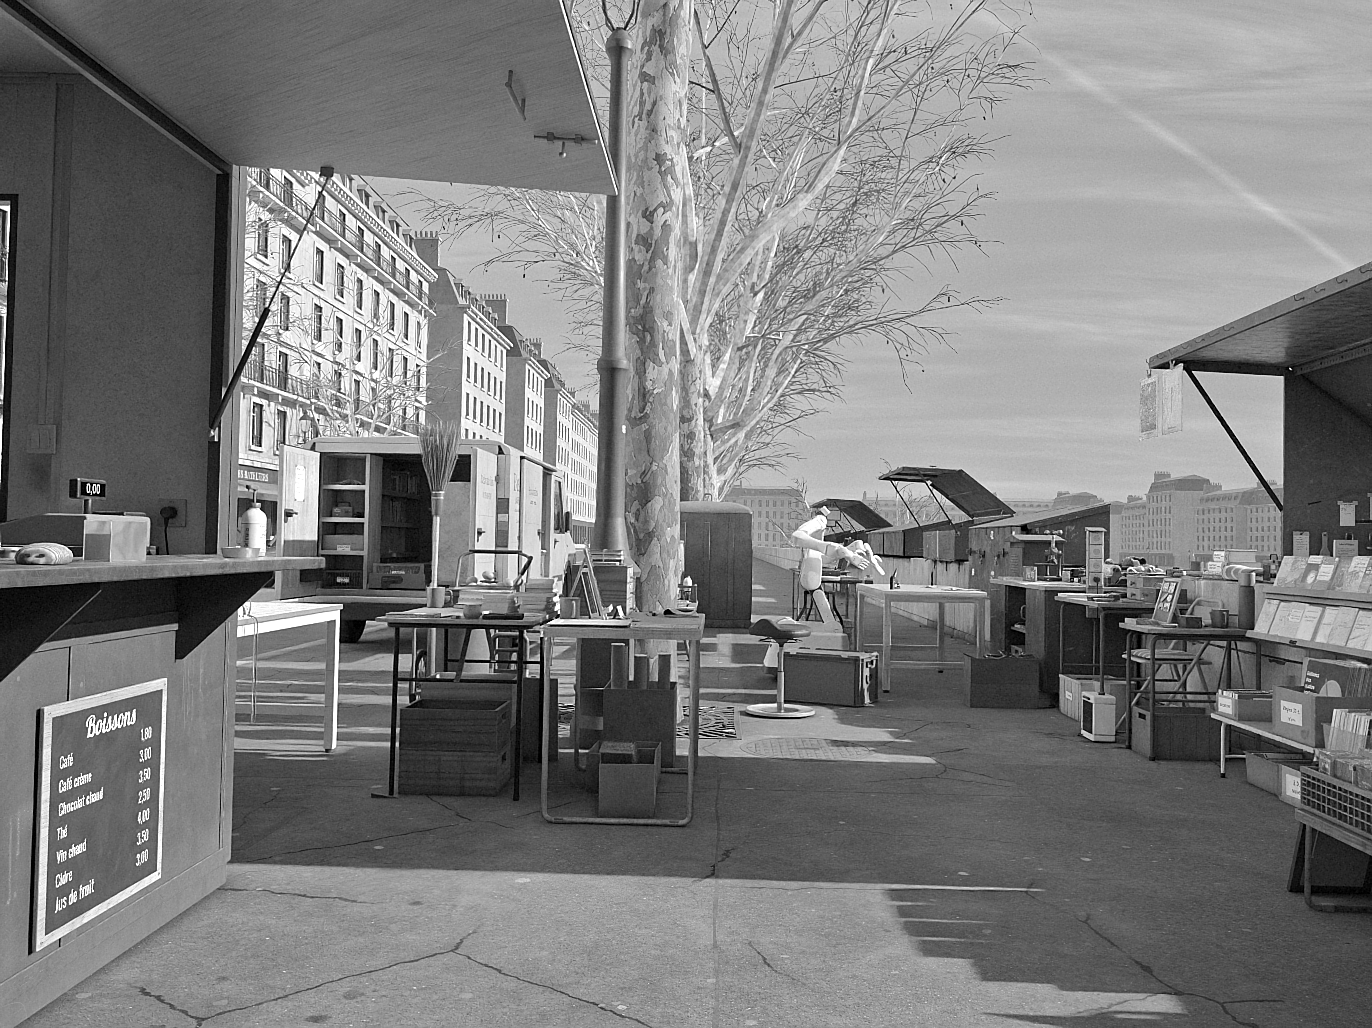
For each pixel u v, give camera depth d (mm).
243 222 3434
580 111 2675
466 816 4252
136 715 2820
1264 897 3436
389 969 2732
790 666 7543
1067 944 2994
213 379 3322
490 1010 2505
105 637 2696
